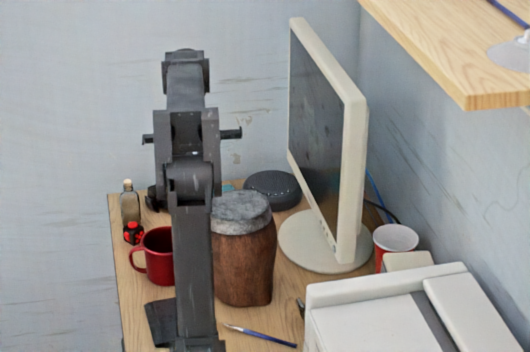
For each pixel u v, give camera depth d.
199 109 1.037
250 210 1.349
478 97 0.714
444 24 0.863
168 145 1.027
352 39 1.695
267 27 1.641
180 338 1.104
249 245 1.337
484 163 1.187
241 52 1.657
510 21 0.877
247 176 1.814
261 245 1.347
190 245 1.066
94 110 1.653
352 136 1.244
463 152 1.257
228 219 1.328
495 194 1.162
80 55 1.585
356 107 1.219
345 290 1.156
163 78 1.240
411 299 1.168
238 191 1.410
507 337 1.060
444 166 1.337
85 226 1.791
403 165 1.528
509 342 1.051
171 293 1.441
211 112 1.029
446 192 1.340
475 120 1.201
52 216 1.760
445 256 1.372
